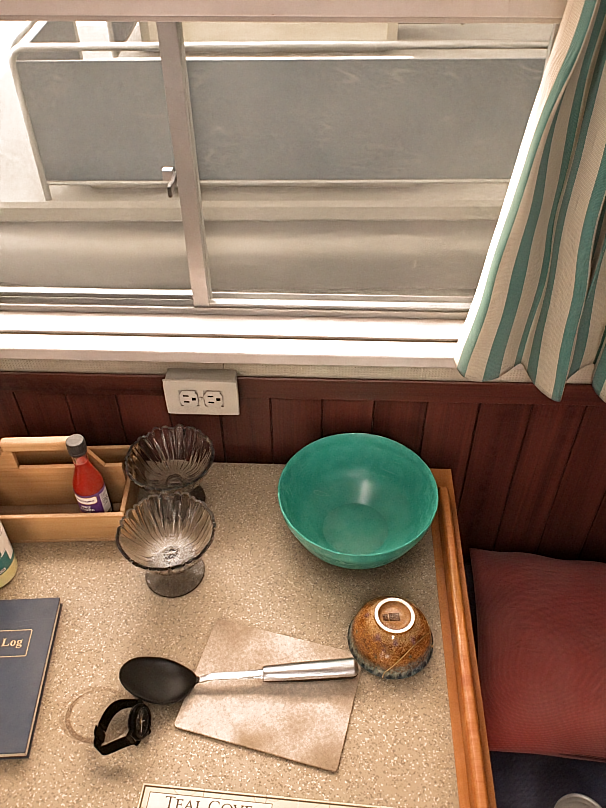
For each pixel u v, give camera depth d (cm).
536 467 130.0
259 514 120.8
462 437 125.7
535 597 125.4
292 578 111.9
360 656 100.9
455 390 117.7
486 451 127.7
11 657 100.9
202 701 97.7
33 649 101.8
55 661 102.4
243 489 124.7
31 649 101.8
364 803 88.8
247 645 103.5
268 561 114.2
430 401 119.6
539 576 128.7
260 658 102.1
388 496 120.7
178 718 96.1
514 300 95.8
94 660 102.5
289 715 96.2
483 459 129.1
